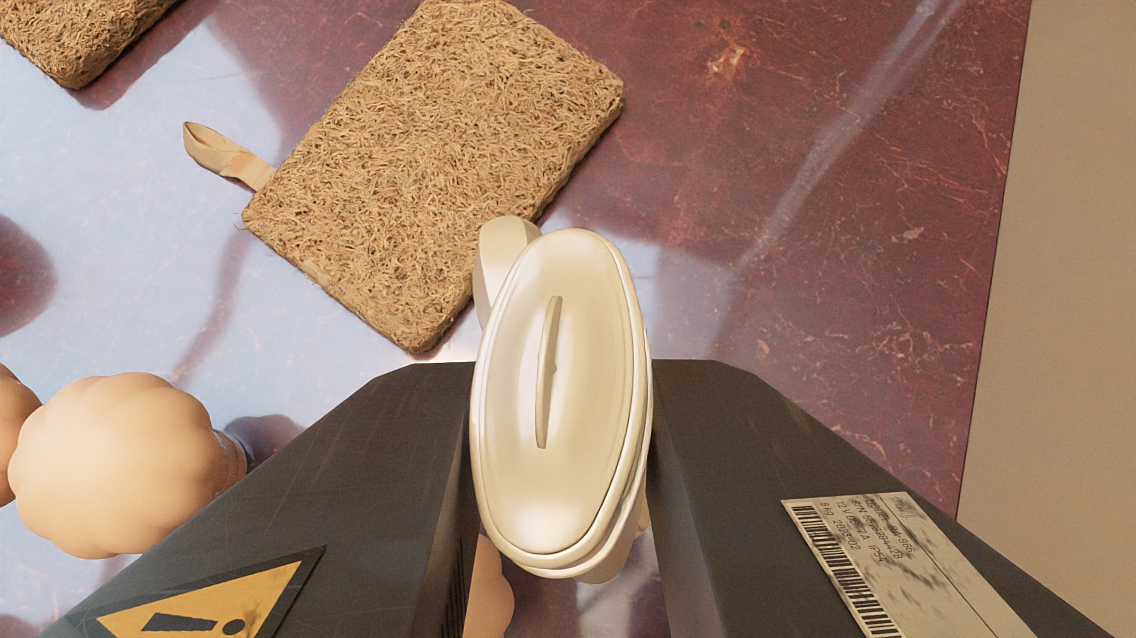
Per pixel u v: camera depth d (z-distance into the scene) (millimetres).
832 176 339
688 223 331
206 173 329
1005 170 342
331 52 345
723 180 336
